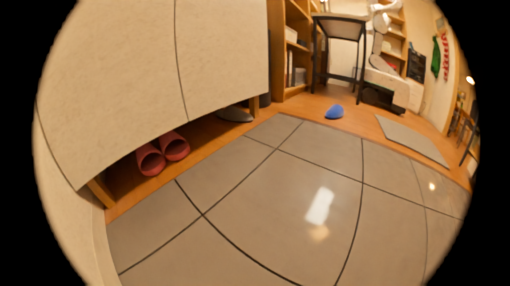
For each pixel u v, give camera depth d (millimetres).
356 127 549
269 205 256
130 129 197
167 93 251
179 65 248
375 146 402
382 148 385
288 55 825
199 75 303
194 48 258
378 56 744
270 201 264
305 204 249
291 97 1001
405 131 491
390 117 710
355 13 1051
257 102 617
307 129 537
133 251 112
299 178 316
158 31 165
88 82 79
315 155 389
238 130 546
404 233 99
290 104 838
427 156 252
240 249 178
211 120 650
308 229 198
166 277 96
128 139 197
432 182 144
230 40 330
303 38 987
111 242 95
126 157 382
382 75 731
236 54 371
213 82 347
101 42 68
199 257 151
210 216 231
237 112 607
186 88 287
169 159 371
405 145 364
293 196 271
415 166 249
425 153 273
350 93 1374
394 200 187
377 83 803
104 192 162
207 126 592
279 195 277
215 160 387
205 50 284
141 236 152
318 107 795
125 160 365
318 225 202
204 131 550
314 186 289
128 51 134
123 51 124
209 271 130
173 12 164
